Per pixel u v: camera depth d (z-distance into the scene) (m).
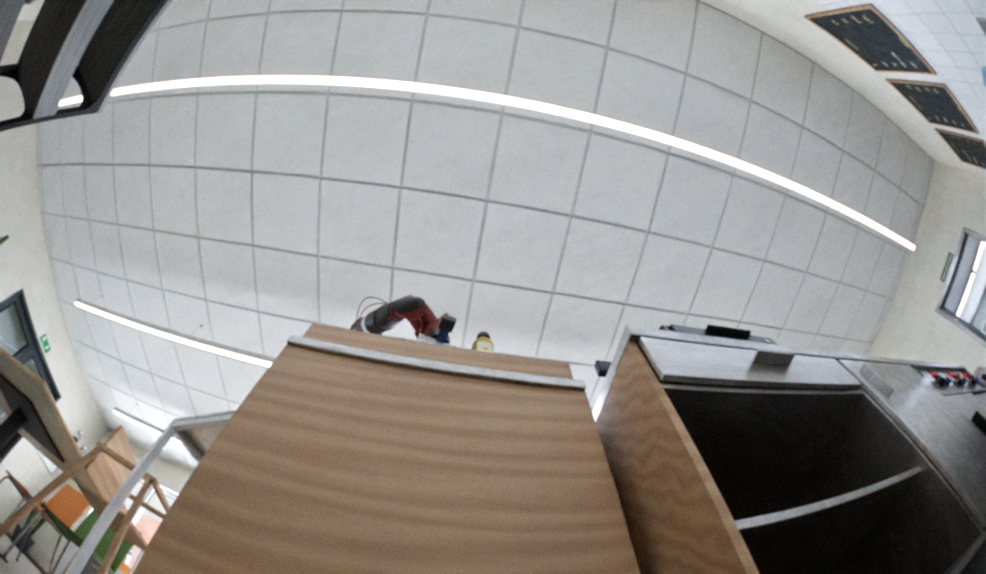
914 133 2.078
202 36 1.998
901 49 1.112
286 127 2.348
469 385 0.806
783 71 2.154
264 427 0.569
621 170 2.514
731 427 0.700
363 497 0.500
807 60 2.091
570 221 2.668
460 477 0.576
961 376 0.903
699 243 2.733
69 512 1.080
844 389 0.725
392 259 2.763
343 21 2.075
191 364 3.170
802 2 1.378
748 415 0.689
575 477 0.610
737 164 2.189
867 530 0.510
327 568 0.379
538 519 0.520
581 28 2.131
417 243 2.712
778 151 2.414
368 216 2.627
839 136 2.319
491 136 2.426
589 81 2.276
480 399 0.770
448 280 2.827
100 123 2.145
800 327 3.063
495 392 0.799
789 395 0.674
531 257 2.763
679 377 0.659
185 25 1.935
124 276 2.768
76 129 2.118
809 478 0.807
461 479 0.572
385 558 0.416
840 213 2.596
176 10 1.864
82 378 3.332
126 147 2.277
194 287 2.827
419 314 1.217
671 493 0.504
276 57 2.139
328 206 2.589
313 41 2.117
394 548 0.434
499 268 2.794
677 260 2.779
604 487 0.594
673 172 2.512
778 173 2.485
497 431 0.692
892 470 0.528
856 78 1.906
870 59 1.482
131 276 2.770
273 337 3.023
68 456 0.902
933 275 2.376
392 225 2.657
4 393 0.783
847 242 2.706
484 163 2.497
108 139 2.220
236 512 0.407
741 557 0.319
